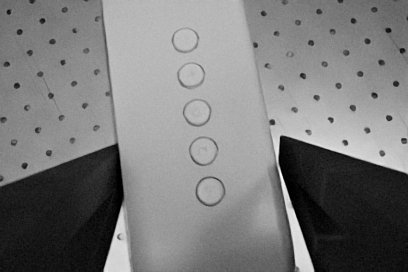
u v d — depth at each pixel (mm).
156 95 122
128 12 128
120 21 128
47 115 432
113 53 126
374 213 75
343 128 428
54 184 92
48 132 428
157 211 114
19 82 439
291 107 432
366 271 99
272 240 112
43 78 440
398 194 80
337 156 107
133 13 128
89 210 99
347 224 87
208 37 126
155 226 113
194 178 116
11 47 447
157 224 113
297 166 117
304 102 433
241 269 112
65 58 444
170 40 126
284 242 112
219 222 113
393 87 436
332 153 110
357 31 449
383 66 441
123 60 125
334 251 103
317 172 102
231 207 114
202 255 111
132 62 124
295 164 119
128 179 117
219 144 118
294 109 440
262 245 112
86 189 97
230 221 113
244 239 112
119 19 128
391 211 73
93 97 436
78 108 433
